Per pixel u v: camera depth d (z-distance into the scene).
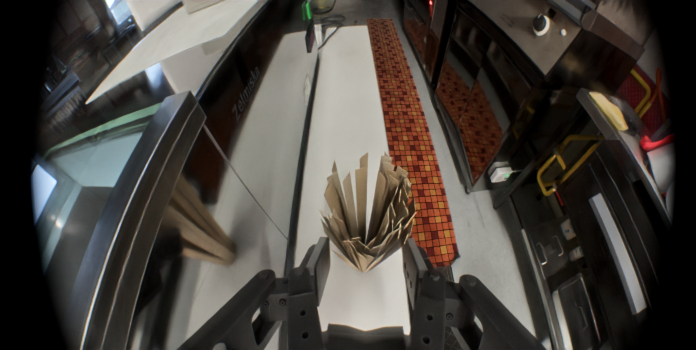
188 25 0.194
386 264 0.241
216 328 0.051
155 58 0.148
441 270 0.924
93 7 1.024
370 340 0.056
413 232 1.047
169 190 0.064
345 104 0.411
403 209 0.124
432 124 1.492
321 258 0.106
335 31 0.613
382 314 0.209
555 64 0.440
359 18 0.747
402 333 0.058
